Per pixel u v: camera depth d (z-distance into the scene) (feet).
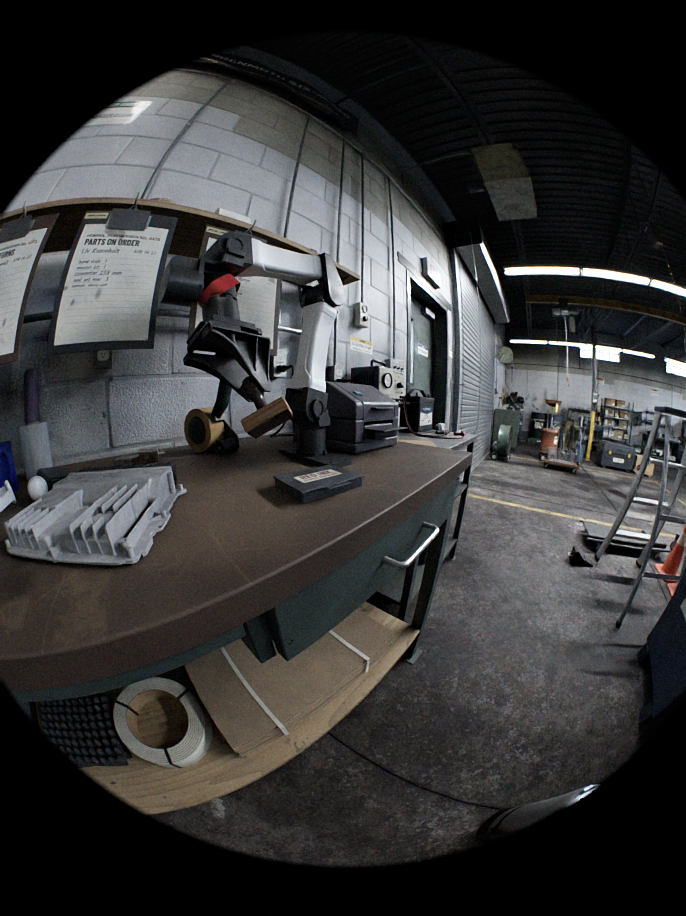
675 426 10.439
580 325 16.188
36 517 0.340
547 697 1.330
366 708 1.826
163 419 1.987
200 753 0.637
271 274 1.209
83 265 0.593
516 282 13.112
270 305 1.732
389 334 4.723
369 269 3.941
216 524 0.762
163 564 0.505
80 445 1.343
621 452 10.486
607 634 1.751
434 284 6.091
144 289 0.987
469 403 9.858
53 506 0.429
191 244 1.437
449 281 7.310
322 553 0.686
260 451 1.960
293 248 1.831
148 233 0.843
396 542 1.188
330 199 2.867
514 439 16.592
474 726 1.338
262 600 0.532
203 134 0.946
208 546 0.629
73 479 0.644
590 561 3.651
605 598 2.503
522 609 3.065
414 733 1.423
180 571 0.496
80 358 1.213
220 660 1.579
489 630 2.813
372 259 3.972
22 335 0.621
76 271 0.571
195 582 0.471
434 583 2.266
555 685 1.446
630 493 2.883
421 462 1.701
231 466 1.490
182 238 1.306
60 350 0.666
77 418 1.293
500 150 1.869
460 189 6.045
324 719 1.299
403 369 5.013
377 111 2.531
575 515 6.072
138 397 1.752
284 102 1.222
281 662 1.701
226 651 1.702
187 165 1.139
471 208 7.143
